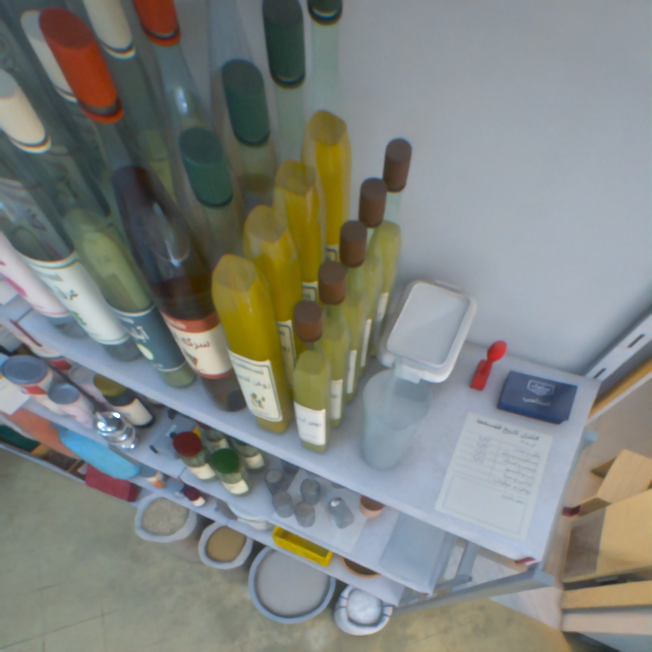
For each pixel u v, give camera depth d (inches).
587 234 17.52
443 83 16.06
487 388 21.48
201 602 70.17
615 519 66.78
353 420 20.38
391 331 18.57
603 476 83.60
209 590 71.07
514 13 14.59
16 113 12.12
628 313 19.34
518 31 14.75
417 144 17.46
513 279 19.72
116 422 36.85
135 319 16.49
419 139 17.33
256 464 37.64
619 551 62.74
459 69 15.70
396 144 14.69
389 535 37.55
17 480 77.87
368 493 19.46
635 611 57.81
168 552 73.57
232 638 67.95
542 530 18.32
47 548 73.06
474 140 16.68
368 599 56.40
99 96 10.53
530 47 14.85
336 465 19.27
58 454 73.03
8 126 12.29
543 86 15.24
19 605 69.20
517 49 14.96
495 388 21.49
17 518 75.01
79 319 18.67
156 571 72.08
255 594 57.17
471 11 14.88
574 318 20.21
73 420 40.86
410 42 15.81
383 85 16.79
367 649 68.14
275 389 16.25
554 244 18.11
